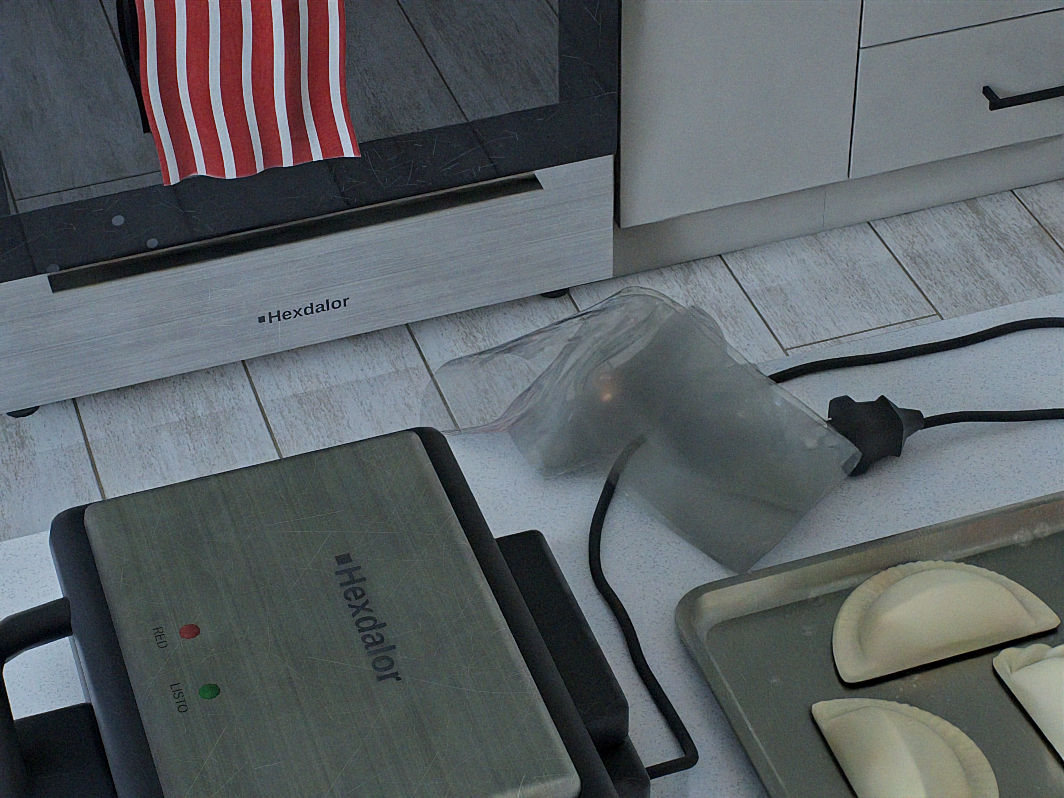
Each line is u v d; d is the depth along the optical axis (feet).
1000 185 10.166
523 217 9.088
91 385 8.902
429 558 3.750
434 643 3.609
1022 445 4.500
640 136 9.115
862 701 3.978
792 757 3.912
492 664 3.574
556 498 4.409
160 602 3.684
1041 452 4.484
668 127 9.132
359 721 3.490
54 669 4.097
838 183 9.857
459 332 9.527
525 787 3.392
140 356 8.894
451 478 3.955
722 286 9.730
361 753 3.443
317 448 9.008
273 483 3.889
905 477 4.437
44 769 3.760
